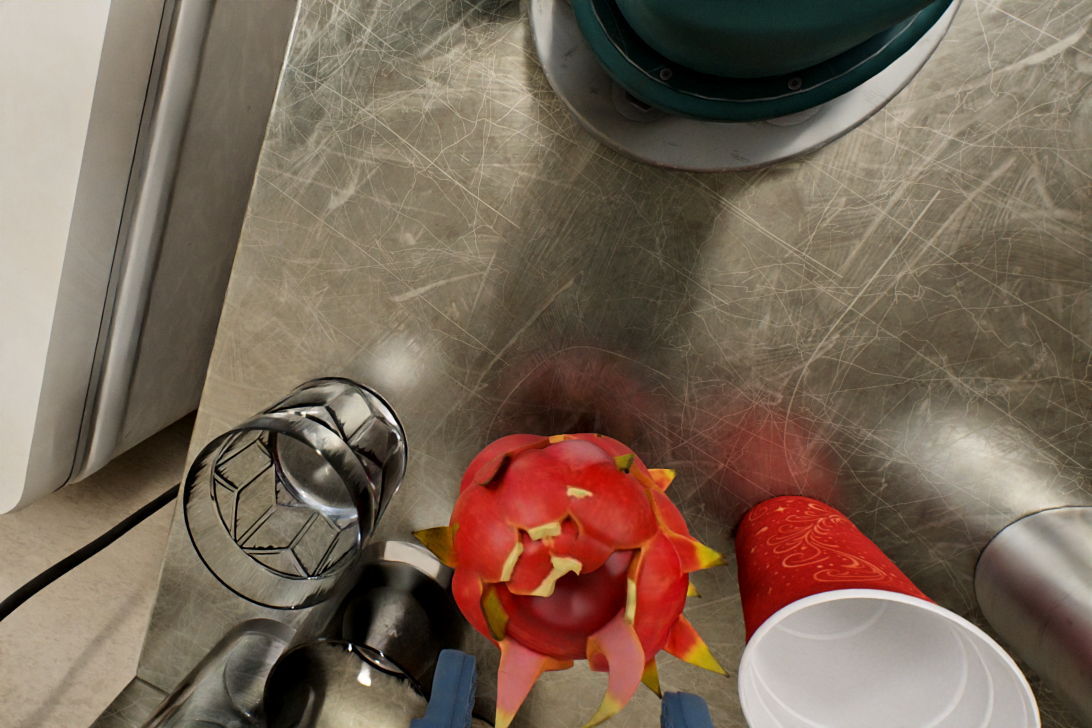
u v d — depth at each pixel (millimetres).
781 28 185
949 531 328
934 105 304
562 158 351
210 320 660
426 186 373
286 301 408
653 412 357
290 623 442
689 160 292
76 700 497
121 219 491
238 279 415
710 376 347
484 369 380
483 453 327
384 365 396
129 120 452
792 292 331
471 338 379
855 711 285
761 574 292
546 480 282
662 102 243
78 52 413
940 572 331
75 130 424
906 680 285
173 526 457
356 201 386
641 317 352
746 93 233
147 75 454
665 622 271
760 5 181
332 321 401
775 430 342
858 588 247
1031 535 309
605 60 246
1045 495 315
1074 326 303
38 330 455
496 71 354
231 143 584
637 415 360
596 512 271
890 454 330
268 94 616
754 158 285
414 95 368
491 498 292
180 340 617
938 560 331
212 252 618
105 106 427
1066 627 273
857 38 188
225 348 424
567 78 301
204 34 496
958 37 298
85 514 687
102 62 415
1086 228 296
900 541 334
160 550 668
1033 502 317
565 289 361
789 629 326
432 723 204
